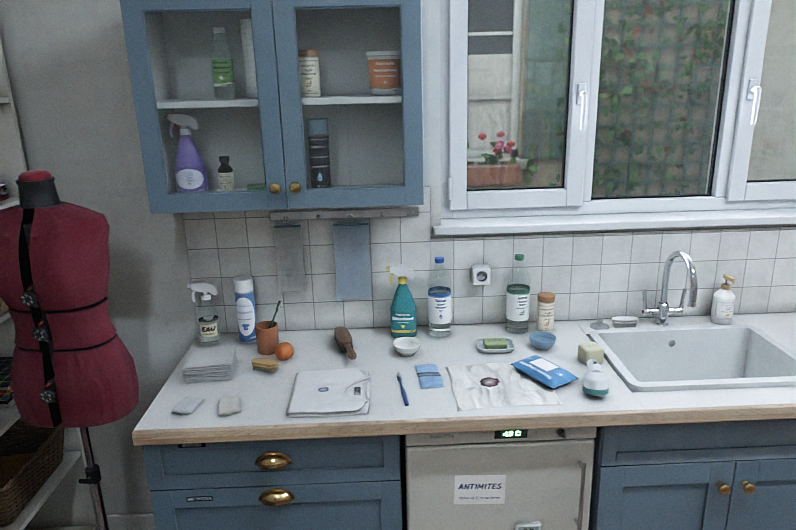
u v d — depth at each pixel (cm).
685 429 178.6
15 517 199.4
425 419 169.5
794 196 230.5
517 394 181.2
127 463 245.1
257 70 174.3
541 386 185.4
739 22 213.7
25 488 203.9
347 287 223.0
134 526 252.1
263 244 220.2
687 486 184.4
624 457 179.7
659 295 231.5
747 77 217.1
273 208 186.0
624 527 188.0
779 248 227.7
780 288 232.4
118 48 200.1
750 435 180.0
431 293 216.8
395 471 178.3
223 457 175.8
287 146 180.8
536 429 177.0
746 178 227.8
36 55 199.8
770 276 230.8
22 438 229.2
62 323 173.0
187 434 167.2
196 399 180.3
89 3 195.9
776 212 227.9
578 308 231.8
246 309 216.1
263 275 223.5
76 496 242.0
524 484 182.1
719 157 227.7
